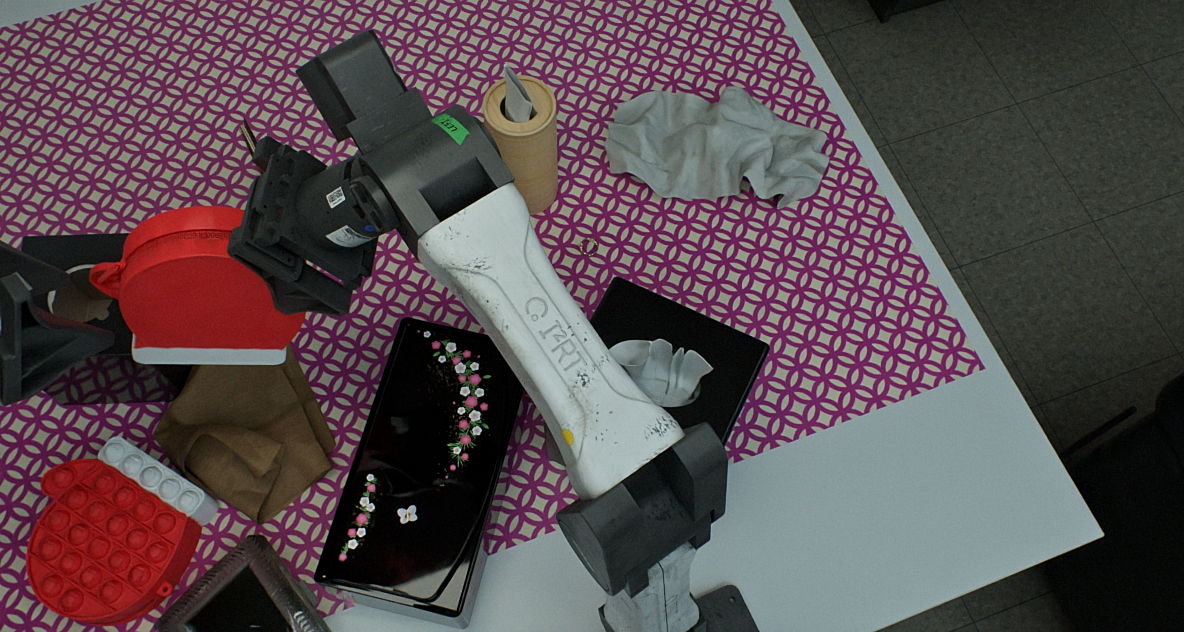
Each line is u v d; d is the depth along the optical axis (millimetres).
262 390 1071
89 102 1227
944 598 1004
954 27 2248
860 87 2178
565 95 1242
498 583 1004
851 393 1090
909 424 1077
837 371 1100
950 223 2045
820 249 1160
